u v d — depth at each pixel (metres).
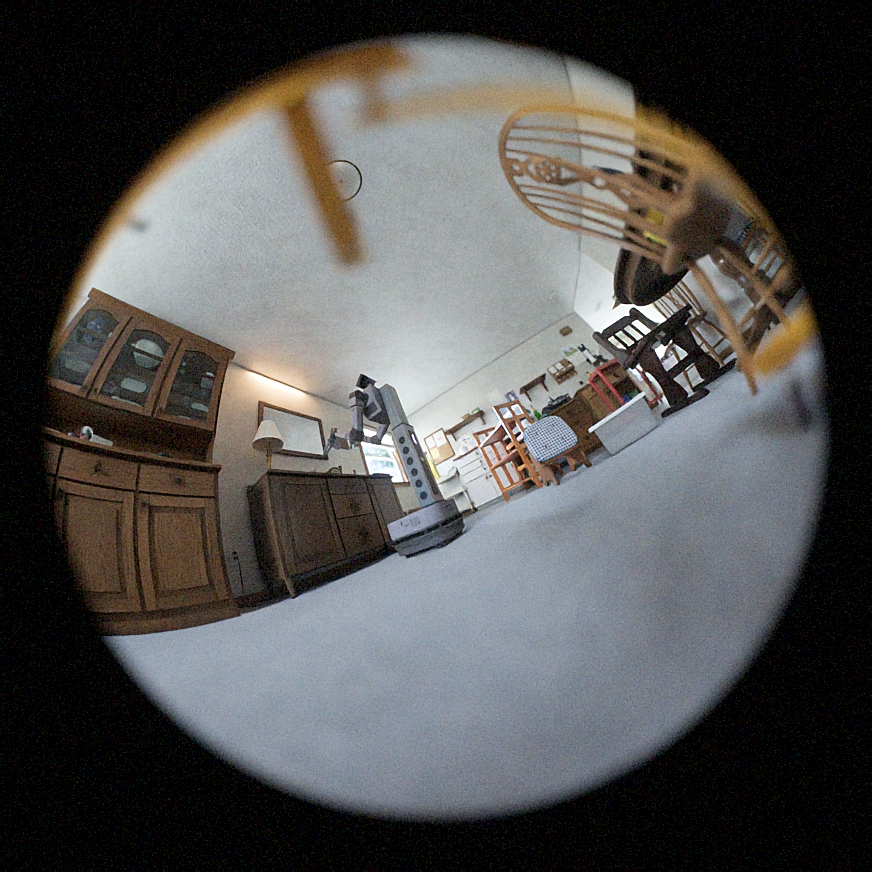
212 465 0.851
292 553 1.033
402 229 1.383
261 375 1.958
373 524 1.792
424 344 2.747
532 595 0.249
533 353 3.470
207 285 0.964
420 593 0.471
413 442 1.523
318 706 0.108
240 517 1.166
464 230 1.553
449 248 1.684
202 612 0.450
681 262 0.284
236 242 0.866
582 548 0.306
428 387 3.698
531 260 2.068
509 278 2.237
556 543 0.399
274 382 2.101
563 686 0.082
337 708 0.108
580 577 0.226
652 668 0.050
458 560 0.673
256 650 0.251
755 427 0.143
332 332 2.003
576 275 2.473
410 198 1.165
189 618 0.380
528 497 1.578
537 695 0.084
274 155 0.509
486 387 3.722
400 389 3.411
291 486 1.296
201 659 0.157
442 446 3.830
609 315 3.731
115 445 0.471
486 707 0.090
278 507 1.120
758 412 0.154
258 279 1.195
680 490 0.235
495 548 0.616
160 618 0.263
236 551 1.008
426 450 3.966
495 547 0.628
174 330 0.877
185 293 0.879
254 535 1.117
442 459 3.775
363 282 1.686
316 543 1.219
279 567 0.957
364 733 0.074
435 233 1.507
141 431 0.632
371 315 2.039
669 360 1.961
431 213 1.329
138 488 0.441
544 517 0.687
